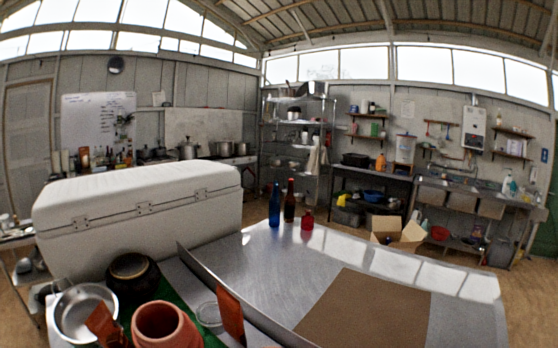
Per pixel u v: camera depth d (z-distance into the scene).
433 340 0.353
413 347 0.351
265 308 0.542
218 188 0.919
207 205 0.871
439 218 2.531
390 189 3.002
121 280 0.427
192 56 2.958
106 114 2.130
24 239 0.544
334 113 3.325
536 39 0.890
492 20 1.340
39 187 1.453
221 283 0.552
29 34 0.734
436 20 2.032
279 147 4.278
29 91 1.094
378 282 0.645
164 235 0.725
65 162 1.661
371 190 3.026
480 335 0.292
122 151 2.427
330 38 3.414
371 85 2.942
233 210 0.999
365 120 3.048
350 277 0.685
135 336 0.259
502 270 1.451
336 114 3.405
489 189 1.914
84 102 1.825
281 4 2.891
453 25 1.890
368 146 3.082
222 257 0.780
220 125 3.735
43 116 1.386
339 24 3.057
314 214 3.347
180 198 0.775
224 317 0.381
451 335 0.345
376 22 2.640
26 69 0.933
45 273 0.690
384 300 0.553
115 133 2.295
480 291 0.470
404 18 2.341
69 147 1.763
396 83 2.648
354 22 2.914
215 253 0.801
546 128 1.151
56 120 1.563
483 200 1.705
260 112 4.476
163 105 2.821
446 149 2.329
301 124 3.813
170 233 0.746
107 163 2.145
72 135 1.774
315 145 3.159
